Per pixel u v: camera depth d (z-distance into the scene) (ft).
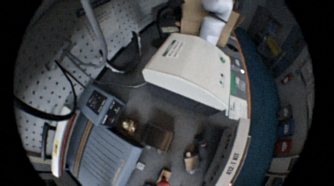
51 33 0.253
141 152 0.764
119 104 0.906
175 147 0.841
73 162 0.520
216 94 0.585
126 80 1.237
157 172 0.713
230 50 1.522
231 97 1.055
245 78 1.193
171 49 0.736
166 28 1.889
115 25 1.046
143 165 0.745
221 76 0.665
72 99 0.808
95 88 0.805
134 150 0.699
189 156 0.743
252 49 6.120
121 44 1.383
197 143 0.802
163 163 0.763
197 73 0.609
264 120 3.069
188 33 1.646
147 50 1.508
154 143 0.763
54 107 0.528
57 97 0.568
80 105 0.720
